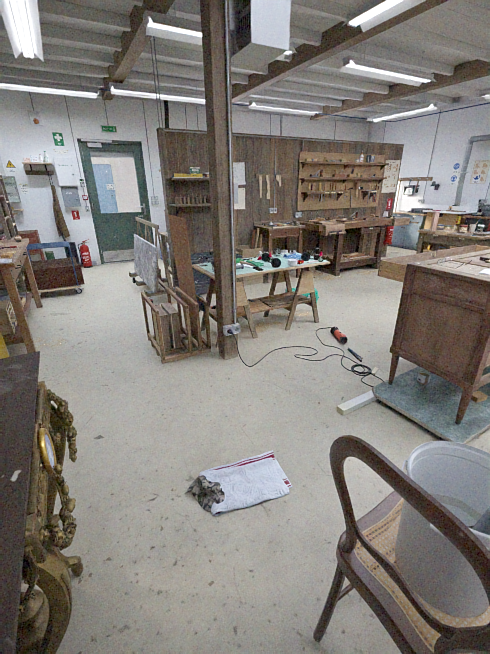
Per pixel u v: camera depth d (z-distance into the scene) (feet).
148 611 3.879
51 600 2.174
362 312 12.843
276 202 17.027
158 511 5.070
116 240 21.288
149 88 15.731
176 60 14.515
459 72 15.405
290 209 17.581
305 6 9.630
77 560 4.181
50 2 9.698
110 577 4.220
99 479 5.635
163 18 9.098
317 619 3.792
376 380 8.391
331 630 3.697
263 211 16.851
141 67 14.360
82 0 9.769
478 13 10.406
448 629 2.089
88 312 13.135
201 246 15.915
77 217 19.676
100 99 18.213
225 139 7.238
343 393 7.883
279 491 5.324
